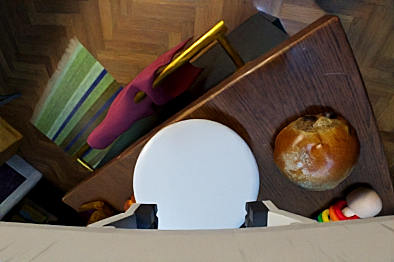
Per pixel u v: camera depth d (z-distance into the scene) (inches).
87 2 38.86
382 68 35.02
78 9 40.09
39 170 88.83
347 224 2.44
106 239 2.34
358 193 9.96
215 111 9.65
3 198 74.72
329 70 7.34
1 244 2.10
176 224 7.91
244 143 8.45
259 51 11.88
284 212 3.71
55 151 75.55
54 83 54.24
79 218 114.44
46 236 2.34
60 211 115.34
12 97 56.73
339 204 11.15
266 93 8.55
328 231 2.32
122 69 47.54
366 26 31.57
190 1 35.64
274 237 2.31
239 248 2.14
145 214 3.95
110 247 2.17
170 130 8.17
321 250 1.97
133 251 2.11
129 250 2.13
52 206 113.59
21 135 73.97
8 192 77.02
